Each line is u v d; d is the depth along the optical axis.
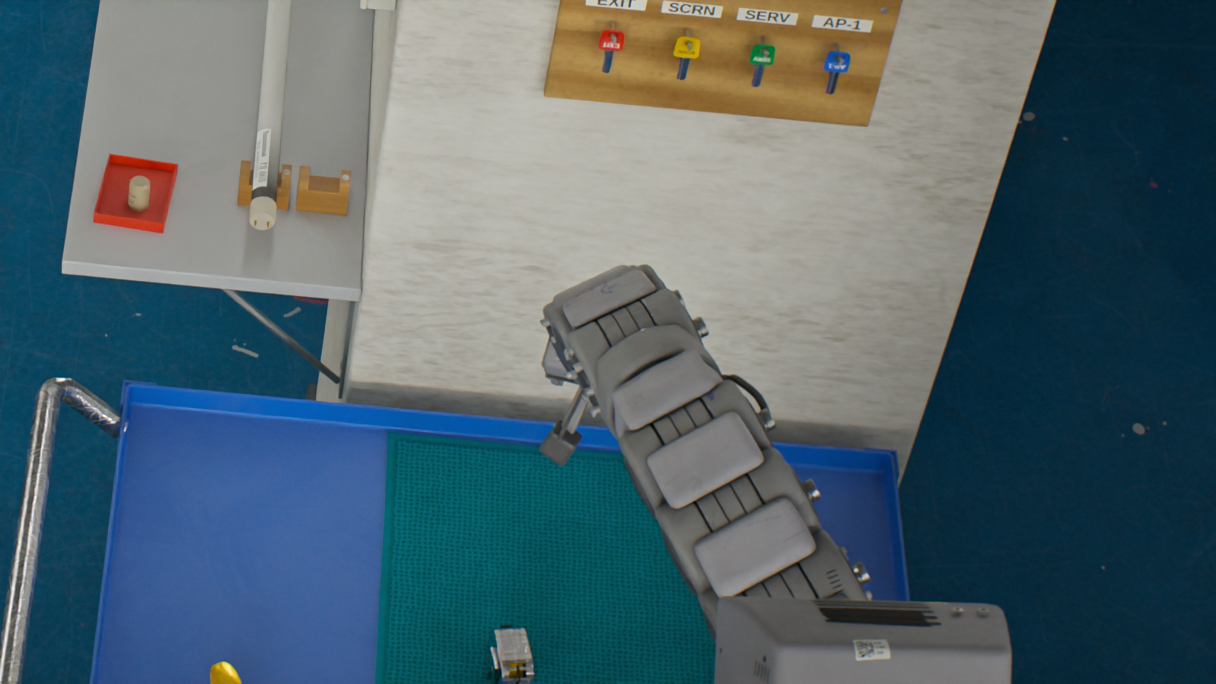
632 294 2.286
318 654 2.971
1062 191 4.649
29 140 4.615
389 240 3.078
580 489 3.138
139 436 3.166
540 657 2.977
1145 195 4.651
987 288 4.487
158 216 3.172
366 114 3.305
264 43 3.313
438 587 3.036
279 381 4.285
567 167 2.993
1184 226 4.605
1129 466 4.240
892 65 2.874
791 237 3.031
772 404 3.192
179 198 3.196
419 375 3.204
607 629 3.006
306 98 3.319
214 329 4.352
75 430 4.200
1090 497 4.195
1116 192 4.653
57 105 4.675
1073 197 4.640
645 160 2.979
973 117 2.908
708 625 2.083
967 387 4.338
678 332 2.232
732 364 3.157
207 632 2.984
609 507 3.122
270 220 3.115
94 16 4.829
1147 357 4.398
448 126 2.971
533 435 3.181
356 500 3.117
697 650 2.992
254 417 3.192
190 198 3.197
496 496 3.126
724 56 2.868
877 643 1.660
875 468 3.176
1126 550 4.126
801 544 2.063
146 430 3.172
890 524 3.122
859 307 3.088
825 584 2.052
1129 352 4.404
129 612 2.998
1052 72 4.852
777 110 2.907
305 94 3.323
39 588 3.996
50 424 3.059
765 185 2.988
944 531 4.139
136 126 3.273
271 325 3.269
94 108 3.290
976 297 4.472
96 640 2.936
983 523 4.152
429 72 2.927
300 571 3.046
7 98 4.681
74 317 4.355
